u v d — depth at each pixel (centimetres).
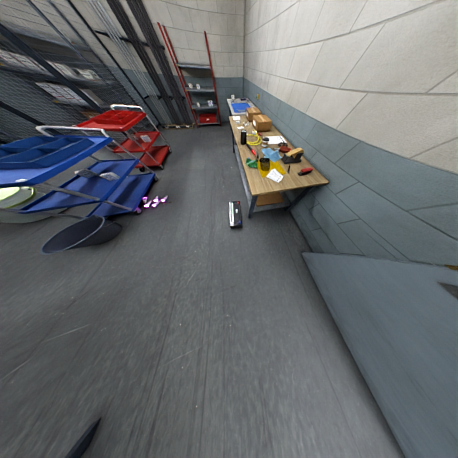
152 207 161.9
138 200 152.0
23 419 88.1
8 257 134.9
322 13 89.3
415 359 61.7
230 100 274.7
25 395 91.5
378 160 63.5
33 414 88.1
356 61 70.1
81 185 130.5
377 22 64.6
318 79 90.8
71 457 75.9
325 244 105.6
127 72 276.8
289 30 120.6
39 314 108.7
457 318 48.8
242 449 77.4
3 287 121.4
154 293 106.5
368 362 81.7
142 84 287.3
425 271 50.4
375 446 80.7
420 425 69.2
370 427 82.5
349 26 74.2
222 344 90.5
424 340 57.1
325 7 87.6
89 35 246.5
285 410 81.4
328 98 84.0
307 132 105.0
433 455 69.1
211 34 253.0
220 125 363.4
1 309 113.6
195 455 77.2
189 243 129.8
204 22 243.4
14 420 88.5
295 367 87.3
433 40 52.5
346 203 80.8
